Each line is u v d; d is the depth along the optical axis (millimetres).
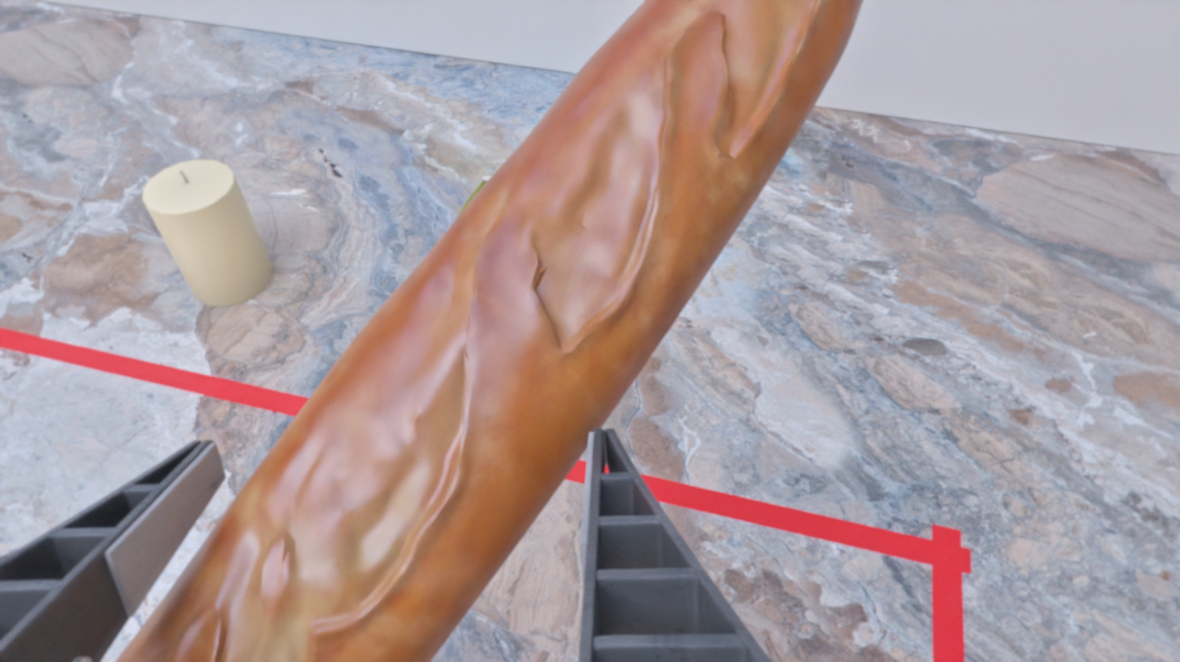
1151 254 518
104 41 719
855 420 434
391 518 154
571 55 661
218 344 476
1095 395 443
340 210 557
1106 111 578
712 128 168
